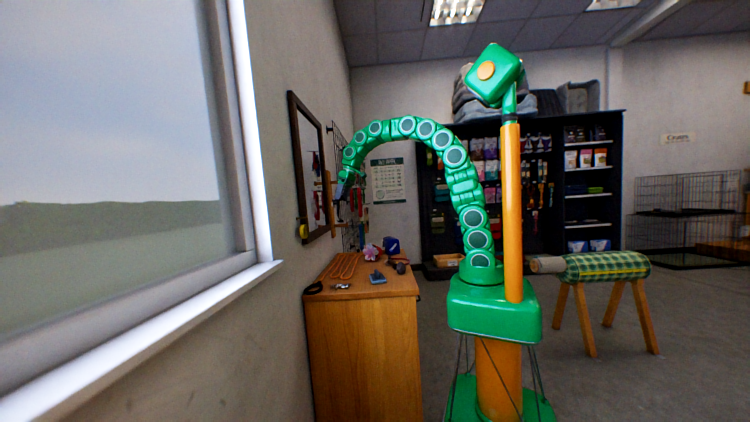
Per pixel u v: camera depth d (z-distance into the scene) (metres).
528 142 3.212
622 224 3.450
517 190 0.691
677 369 1.401
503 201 0.718
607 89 3.264
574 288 1.638
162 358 0.370
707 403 1.181
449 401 1.022
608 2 2.666
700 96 3.265
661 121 3.308
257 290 0.648
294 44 1.097
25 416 0.217
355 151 1.043
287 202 0.891
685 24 2.990
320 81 1.562
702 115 3.287
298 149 0.984
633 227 3.450
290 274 0.872
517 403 0.862
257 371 0.621
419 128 0.916
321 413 1.007
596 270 1.567
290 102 0.961
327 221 1.427
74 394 0.245
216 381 0.477
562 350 1.632
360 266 1.304
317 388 0.997
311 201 1.148
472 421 0.923
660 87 3.268
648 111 3.301
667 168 3.363
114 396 0.304
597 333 1.787
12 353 0.255
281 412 0.732
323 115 1.579
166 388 0.373
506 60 0.623
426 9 2.531
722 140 3.310
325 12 1.904
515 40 3.061
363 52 3.086
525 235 3.416
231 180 0.675
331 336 0.974
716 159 3.335
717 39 3.195
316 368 0.989
